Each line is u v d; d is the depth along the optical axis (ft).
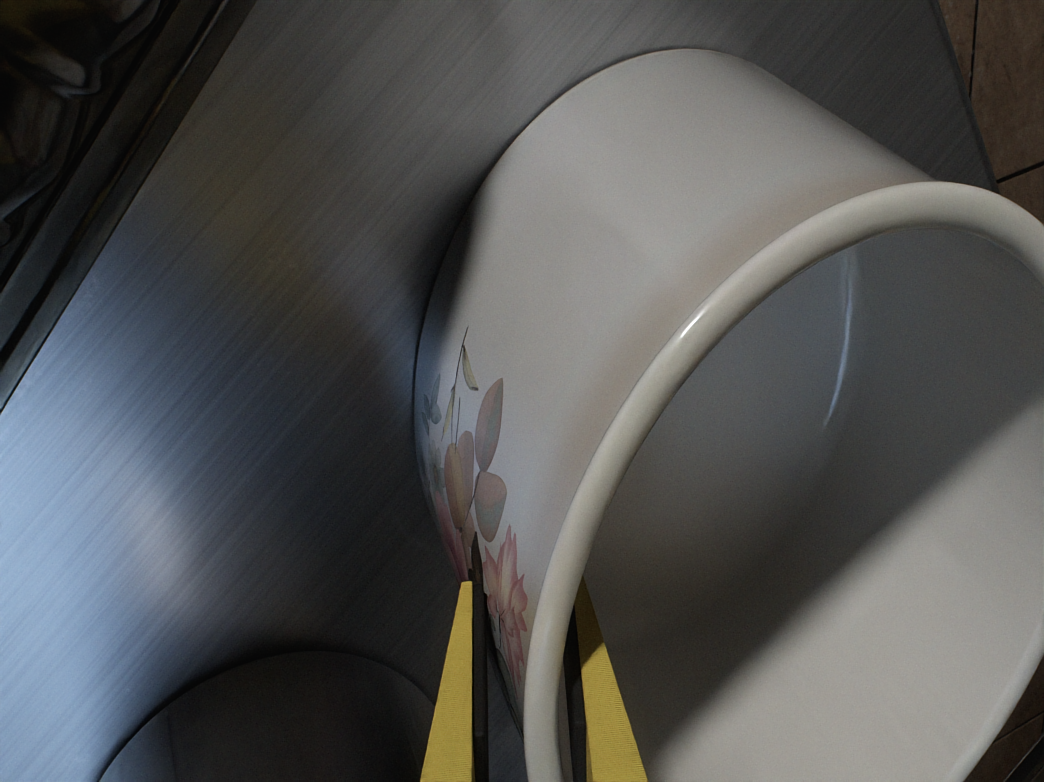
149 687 0.792
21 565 0.717
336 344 0.759
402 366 0.788
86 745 0.787
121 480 0.726
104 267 0.672
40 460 0.698
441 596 0.880
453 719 0.593
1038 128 5.056
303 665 0.821
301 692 0.799
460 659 0.628
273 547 0.795
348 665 0.841
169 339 0.706
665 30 0.783
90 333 0.682
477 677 0.623
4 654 0.734
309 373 0.758
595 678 0.619
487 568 0.669
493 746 0.966
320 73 0.687
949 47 0.907
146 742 0.783
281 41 0.669
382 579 0.848
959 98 0.930
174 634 0.786
